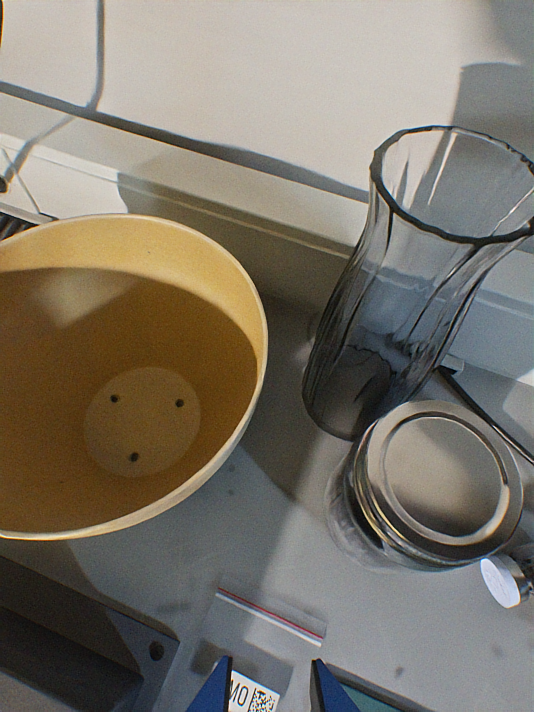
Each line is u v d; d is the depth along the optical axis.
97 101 0.348
